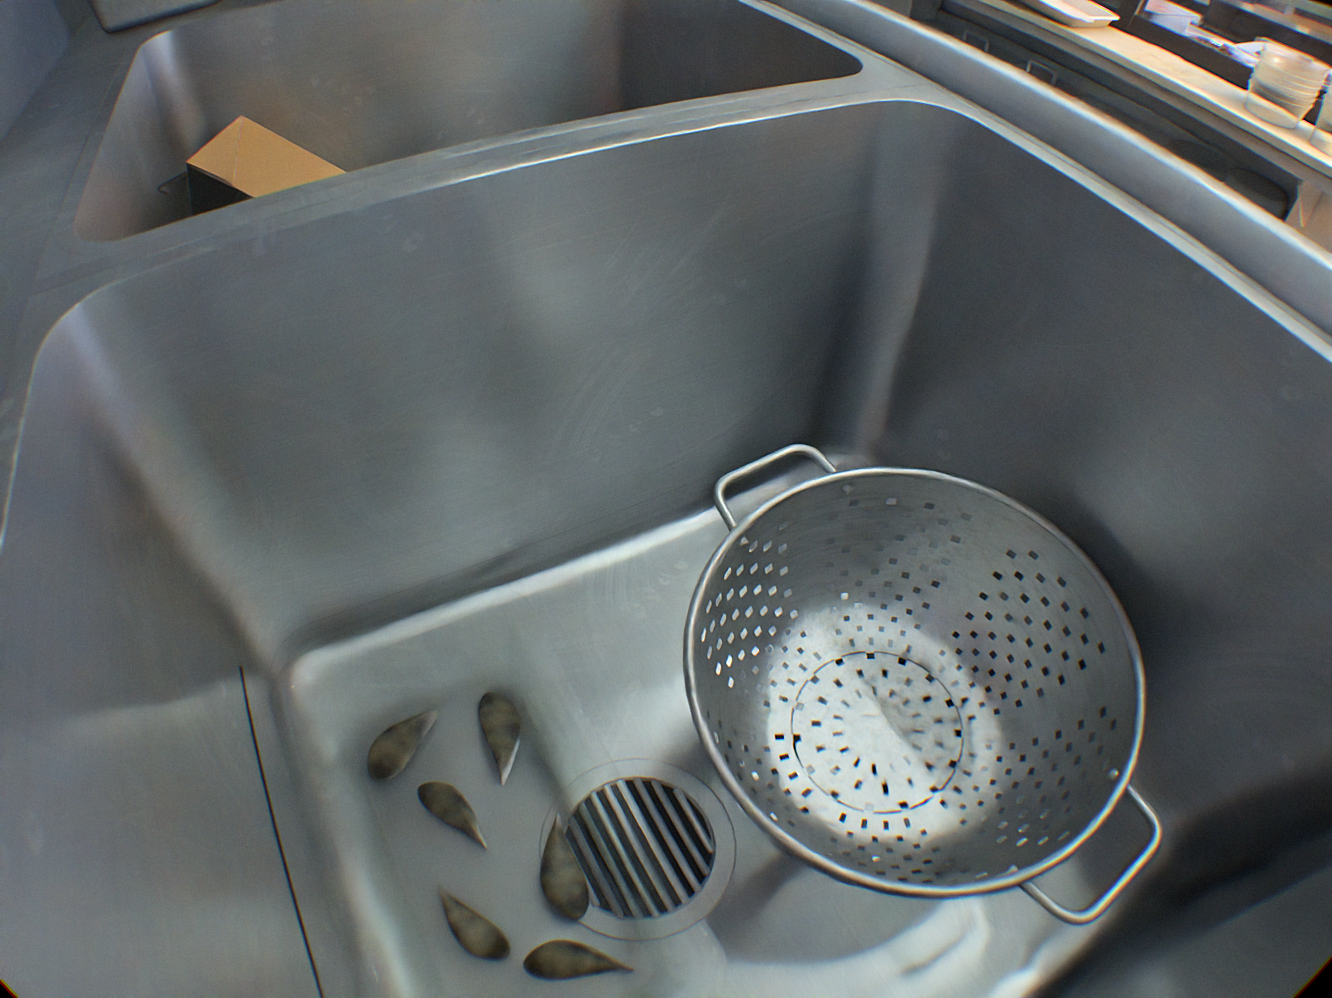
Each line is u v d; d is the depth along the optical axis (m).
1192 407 0.314
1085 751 0.342
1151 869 0.348
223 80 0.607
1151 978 0.251
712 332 0.456
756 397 0.518
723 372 0.484
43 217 0.307
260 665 0.406
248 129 0.572
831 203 0.435
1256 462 0.286
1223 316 0.286
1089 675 0.370
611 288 0.398
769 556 0.440
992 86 0.395
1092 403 0.373
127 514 0.282
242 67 0.610
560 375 0.419
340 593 0.444
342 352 0.343
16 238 0.293
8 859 0.123
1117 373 0.352
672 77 0.684
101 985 0.132
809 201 0.425
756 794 0.374
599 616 0.496
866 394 0.554
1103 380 0.362
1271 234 0.274
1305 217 1.040
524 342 0.392
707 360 0.470
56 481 0.219
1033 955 0.321
